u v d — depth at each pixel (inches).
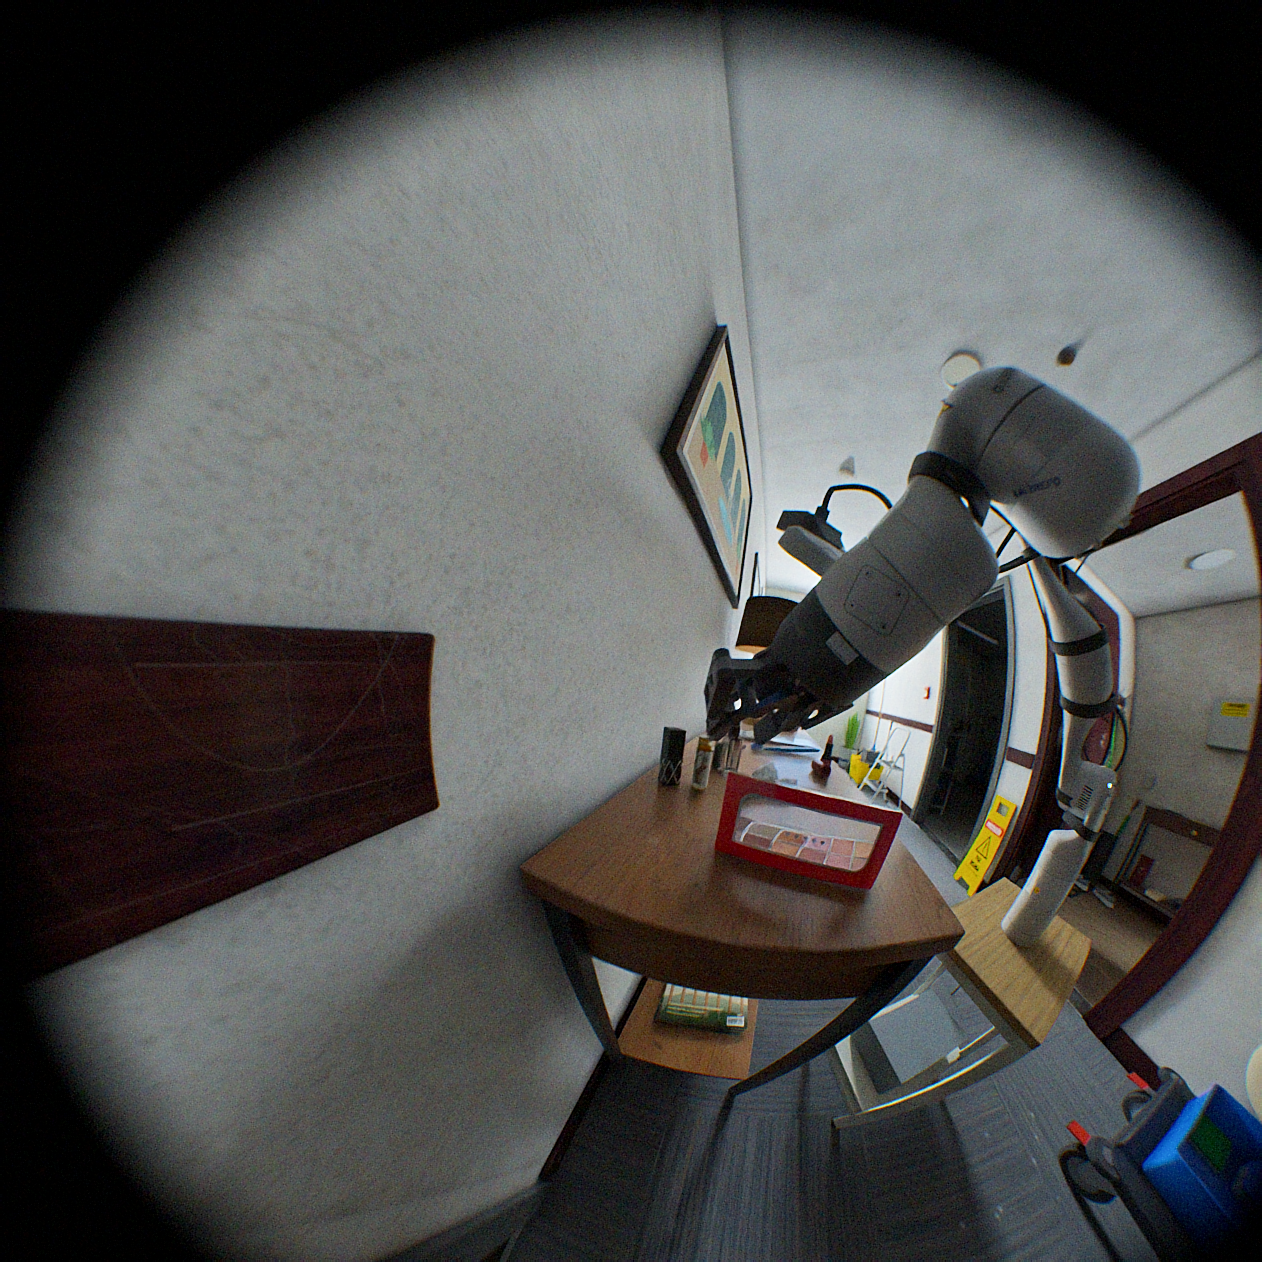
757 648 48.05
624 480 7.94
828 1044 6.07
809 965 5.03
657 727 19.31
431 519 2.24
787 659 6.78
